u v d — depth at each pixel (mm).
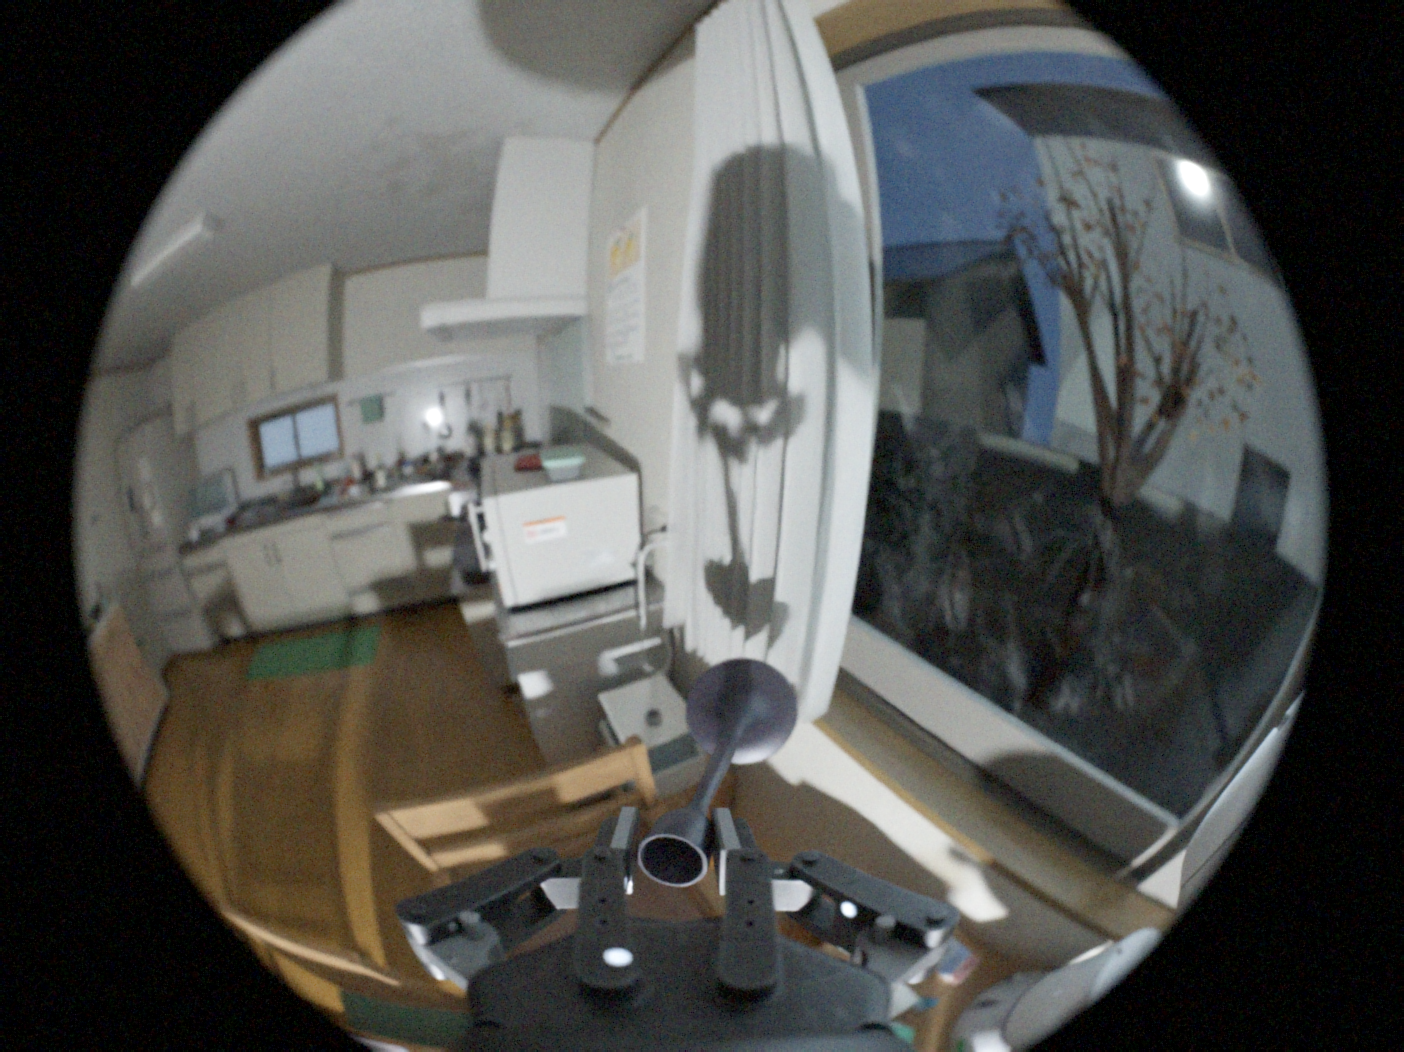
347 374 1827
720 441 473
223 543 1101
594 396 1315
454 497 1760
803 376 367
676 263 691
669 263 714
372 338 1853
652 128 651
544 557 878
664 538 888
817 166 298
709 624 604
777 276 359
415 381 2143
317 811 650
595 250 1114
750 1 166
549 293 1156
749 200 329
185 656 767
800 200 297
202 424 930
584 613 890
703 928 54
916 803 372
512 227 991
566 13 276
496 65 412
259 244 590
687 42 426
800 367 360
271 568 1388
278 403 1462
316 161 401
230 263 511
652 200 723
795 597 475
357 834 667
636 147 739
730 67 278
